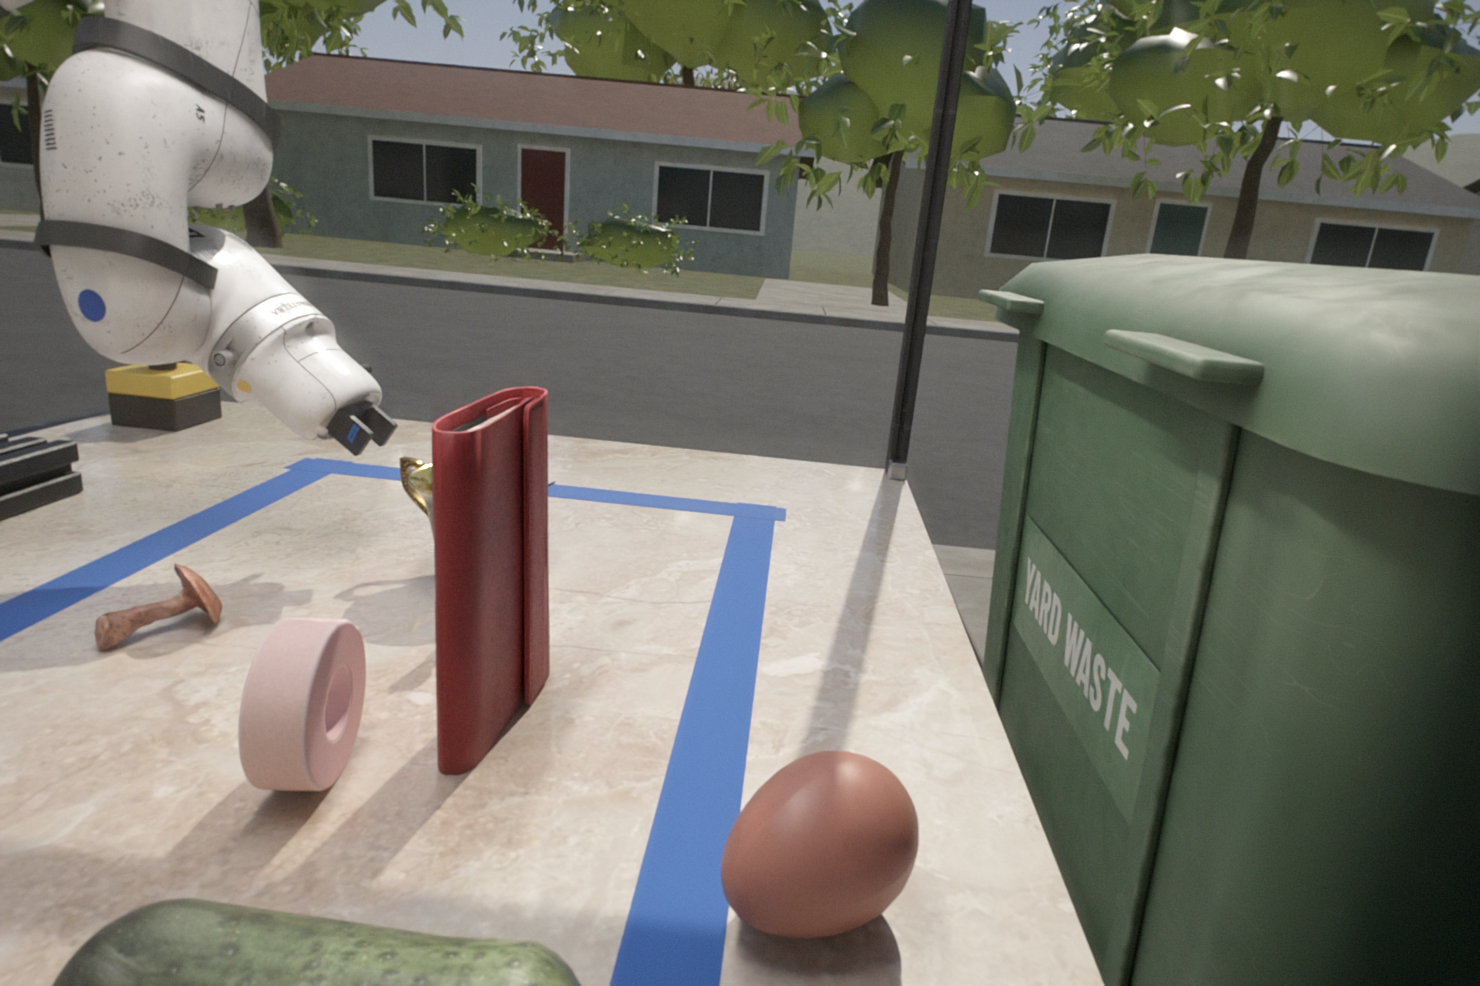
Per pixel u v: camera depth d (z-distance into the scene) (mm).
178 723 391
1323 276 461
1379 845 376
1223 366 380
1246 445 430
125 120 457
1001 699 857
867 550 686
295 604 512
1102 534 613
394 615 510
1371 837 376
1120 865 557
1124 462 580
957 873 342
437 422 344
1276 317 400
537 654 431
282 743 324
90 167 458
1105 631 597
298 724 324
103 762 361
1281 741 396
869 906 286
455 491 337
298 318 542
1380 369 325
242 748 323
